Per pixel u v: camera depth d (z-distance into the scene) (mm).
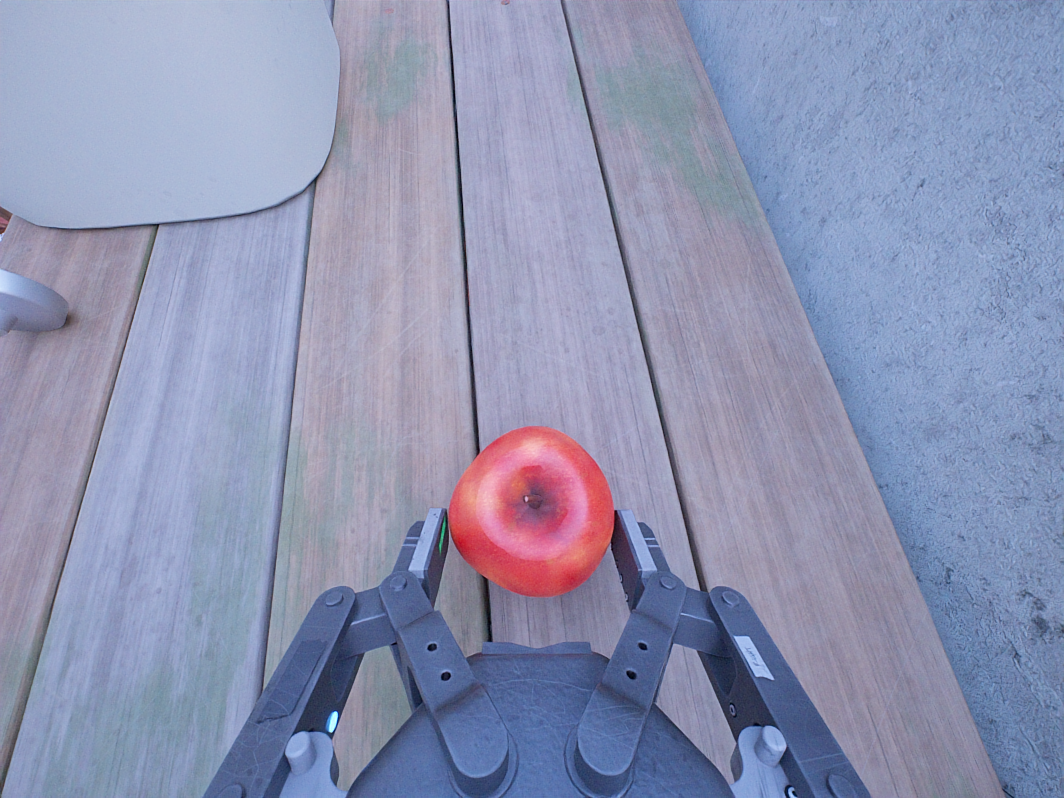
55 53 177
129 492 211
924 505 218
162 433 222
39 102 194
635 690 94
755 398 226
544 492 158
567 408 225
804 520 203
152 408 227
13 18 165
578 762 82
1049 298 158
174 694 179
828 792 81
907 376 220
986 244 178
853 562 196
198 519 205
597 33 346
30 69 181
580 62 334
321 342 241
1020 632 180
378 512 206
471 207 278
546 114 311
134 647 185
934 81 191
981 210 178
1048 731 173
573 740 88
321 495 209
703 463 214
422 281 256
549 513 154
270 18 219
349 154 297
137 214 260
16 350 241
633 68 329
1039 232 160
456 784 81
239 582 195
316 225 273
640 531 156
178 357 238
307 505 207
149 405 228
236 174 246
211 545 201
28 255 266
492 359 236
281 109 239
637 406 225
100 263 263
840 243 255
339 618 115
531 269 259
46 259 265
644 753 87
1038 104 156
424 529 154
